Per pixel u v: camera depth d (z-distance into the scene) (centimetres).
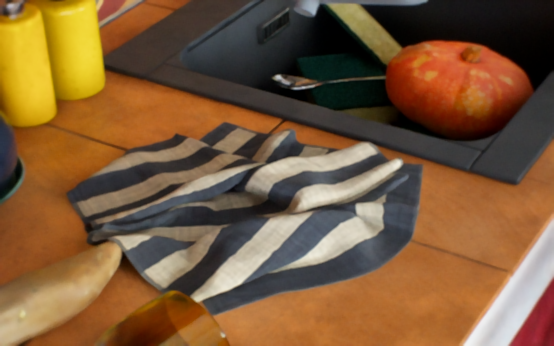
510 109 134.0
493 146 111.8
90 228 102.1
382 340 90.1
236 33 139.1
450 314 92.5
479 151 111.1
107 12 137.2
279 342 90.2
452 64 135.7
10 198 106.5
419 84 134.5
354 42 165.5
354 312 93.0
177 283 95.7
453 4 155.8
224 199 106.0
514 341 113.9
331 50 162.2
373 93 145.1
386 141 112.9
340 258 98.3
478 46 141.7
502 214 103.7
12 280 89.4
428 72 134.7
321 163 107.6
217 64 137.4
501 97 133.6
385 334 90.7
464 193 106.6
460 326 91.3
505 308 100.7
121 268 98.3
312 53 157.5
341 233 98.7
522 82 137.3
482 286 95.4
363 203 101.5
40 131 117.3
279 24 147.3
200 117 118.9
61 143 115.3
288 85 146.8
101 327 92.0
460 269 97.3
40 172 110.9
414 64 136.1
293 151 112.8
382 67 150.4
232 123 117.8
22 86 114.3
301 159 106.3
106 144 115.3
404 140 113.0
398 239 100.7
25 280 89.2
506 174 107.7
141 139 115.6
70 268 91.4
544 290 118.1
